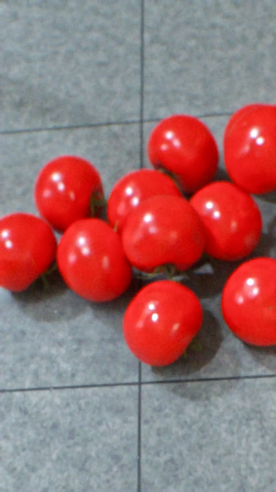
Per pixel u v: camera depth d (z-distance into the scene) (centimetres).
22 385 49.4
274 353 48.7
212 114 60.0
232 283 45.2
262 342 46.1
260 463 45.1
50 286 53.2
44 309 52.3
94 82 63.3
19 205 57.3
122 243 45.9
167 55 64.0
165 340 43.8
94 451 46.6
